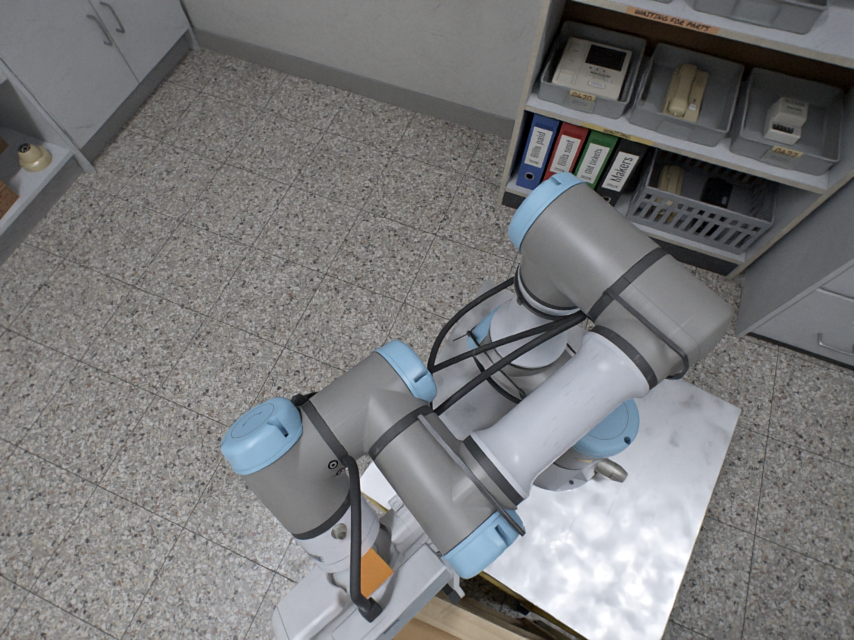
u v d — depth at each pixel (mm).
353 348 1597
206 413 1514
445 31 1671
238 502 1408
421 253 1742
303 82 2092
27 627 1286
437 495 344
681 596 1302
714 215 1596
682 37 1393
